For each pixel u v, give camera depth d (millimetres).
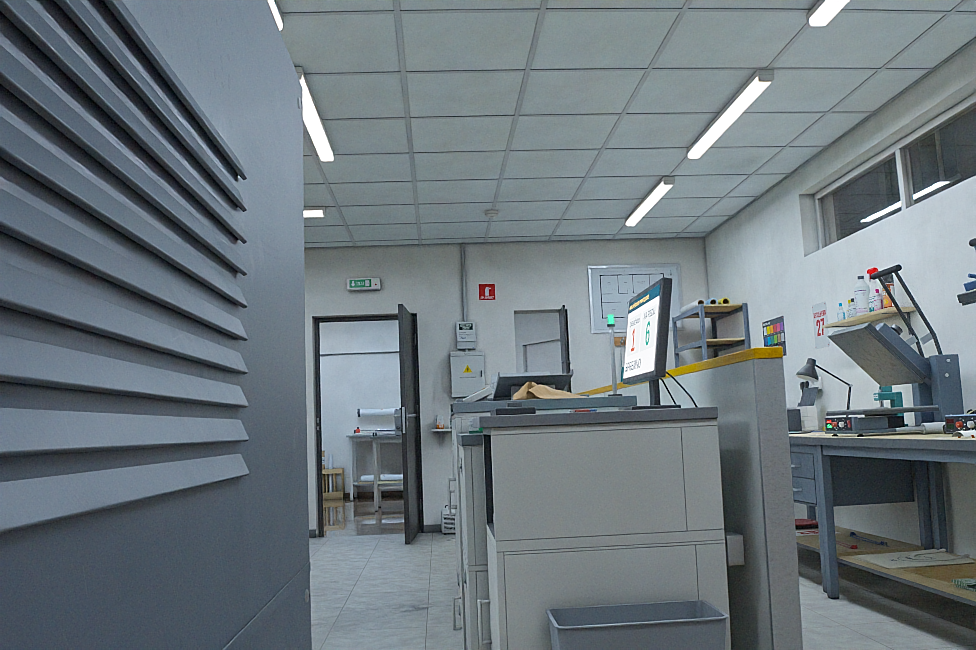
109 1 163
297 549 372
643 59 3968
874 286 4690
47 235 135
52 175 136
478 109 4527
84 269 154
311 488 7483
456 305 7747
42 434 131
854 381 5137
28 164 127
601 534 2156
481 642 2459
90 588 151
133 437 171
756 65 4073
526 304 7782
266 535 308
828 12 3405
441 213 6700
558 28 3622
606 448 2183
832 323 5049
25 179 132
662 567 2154
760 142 5239
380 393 12044
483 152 5231
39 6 137
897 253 4597
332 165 5376
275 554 323
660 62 4007
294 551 364
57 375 136
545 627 2121
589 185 6070
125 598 168
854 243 5079
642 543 2158
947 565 3722
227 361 251
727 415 2428
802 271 5831
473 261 7804
